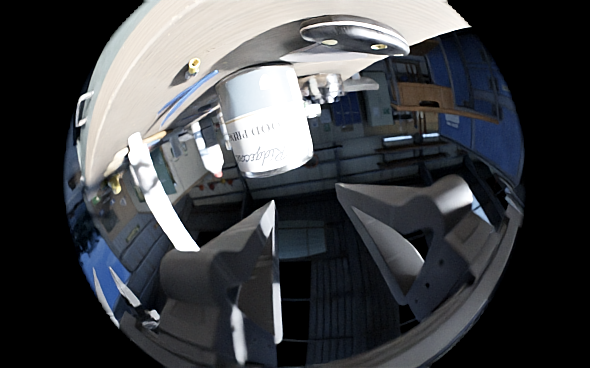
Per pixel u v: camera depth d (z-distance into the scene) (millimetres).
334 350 2073
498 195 2575
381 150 5296
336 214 5968
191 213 8069
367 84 682
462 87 765
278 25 65
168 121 234
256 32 68
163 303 3335
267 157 181
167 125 269
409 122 4658
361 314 2569
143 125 148
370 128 5375
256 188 7264
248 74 142
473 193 3846
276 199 7216
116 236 2761
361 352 1619
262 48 100
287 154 185
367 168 6312
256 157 182
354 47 77
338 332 2562
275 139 175
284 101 166
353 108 4750
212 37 55
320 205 6543
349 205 85
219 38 60
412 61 2121
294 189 7078
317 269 4408
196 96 174
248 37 72
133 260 3270
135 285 2701
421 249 3616
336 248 4808
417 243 3872
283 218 6463
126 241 3180
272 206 92
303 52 105
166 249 5514
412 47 625
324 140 5795
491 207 2638
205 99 219
